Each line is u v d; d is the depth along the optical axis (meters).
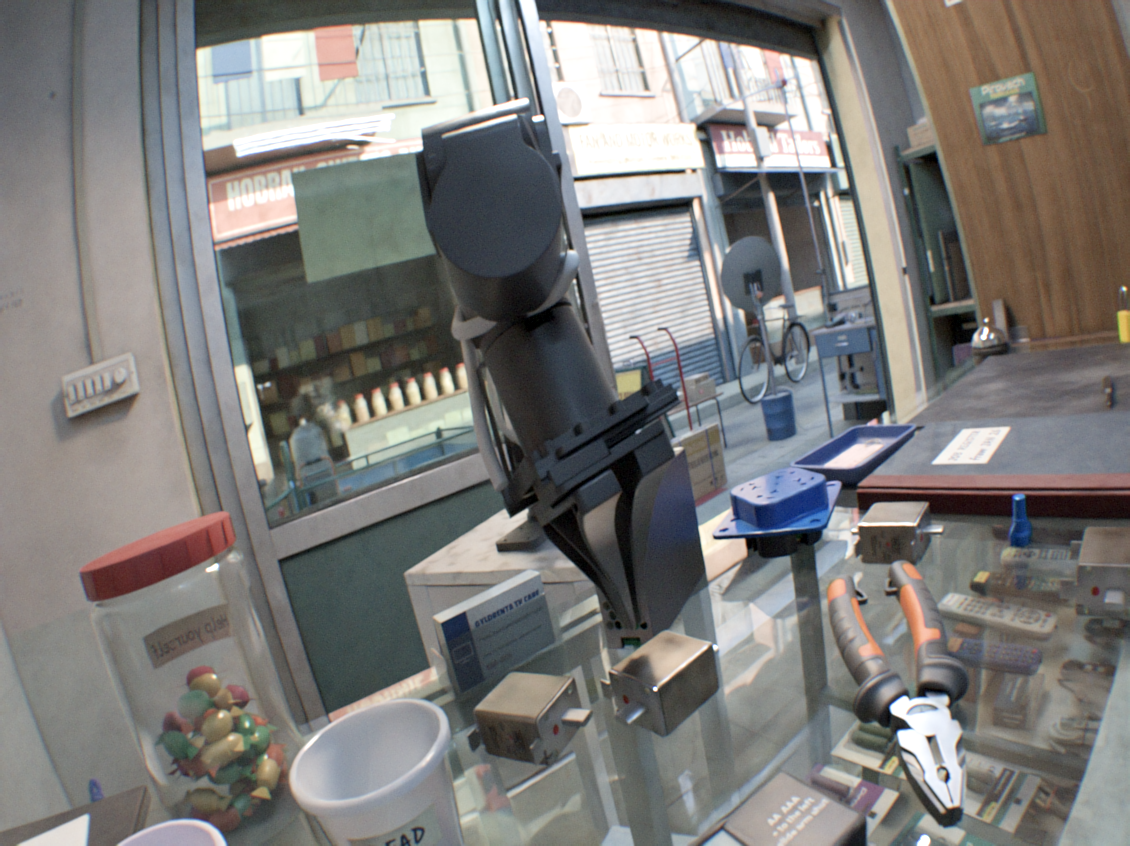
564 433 0.280
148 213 1.258
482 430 0.319
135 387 1.151
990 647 0.610
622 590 0.323
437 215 0.233
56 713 1.010
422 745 0.286
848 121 3.064
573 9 2.185
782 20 2.952
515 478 0.314
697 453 4.171
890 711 0.242
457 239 0.232
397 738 0.289
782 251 8.295
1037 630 0.590
